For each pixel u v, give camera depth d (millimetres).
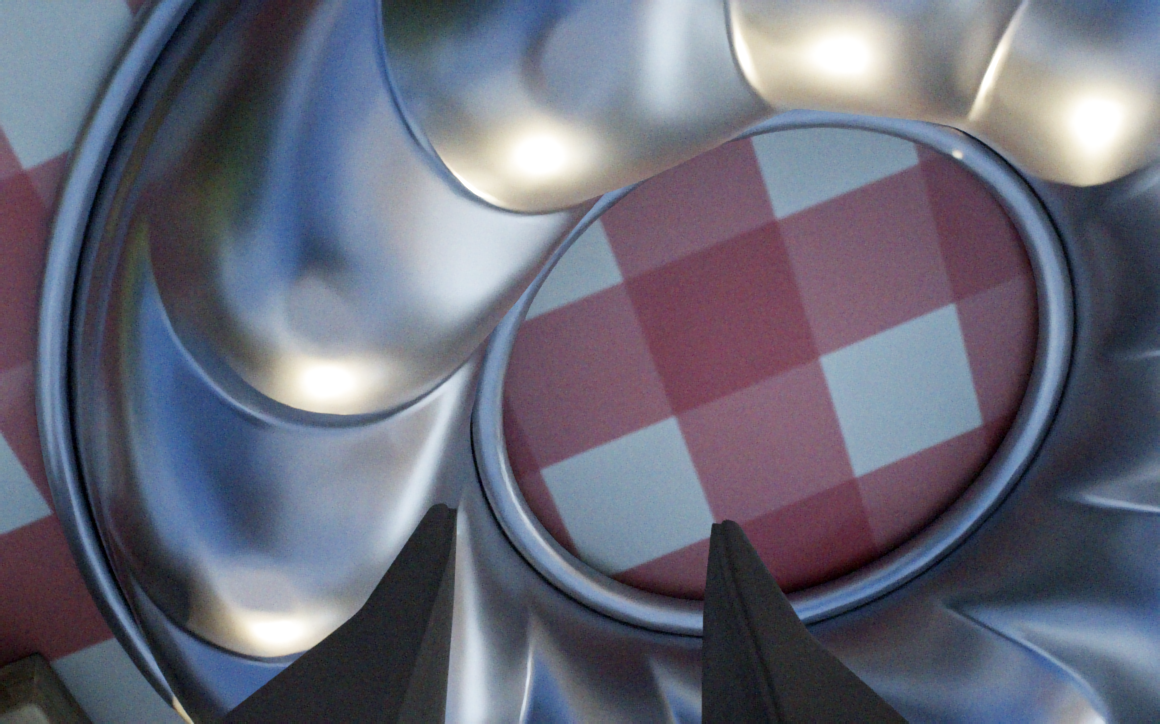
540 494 311
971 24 231
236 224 228
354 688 146
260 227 226
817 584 336
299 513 253
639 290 291
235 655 276
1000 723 315
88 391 267
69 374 276
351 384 241
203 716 280
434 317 240
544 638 306
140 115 249
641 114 227
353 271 230
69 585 303
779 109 255
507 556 304
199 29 241
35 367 272
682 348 299
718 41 231
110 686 317
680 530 321
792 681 152
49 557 299
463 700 285
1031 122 252
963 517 325
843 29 225
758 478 318
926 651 322
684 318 296
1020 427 317
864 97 240
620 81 222
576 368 297
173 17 243
